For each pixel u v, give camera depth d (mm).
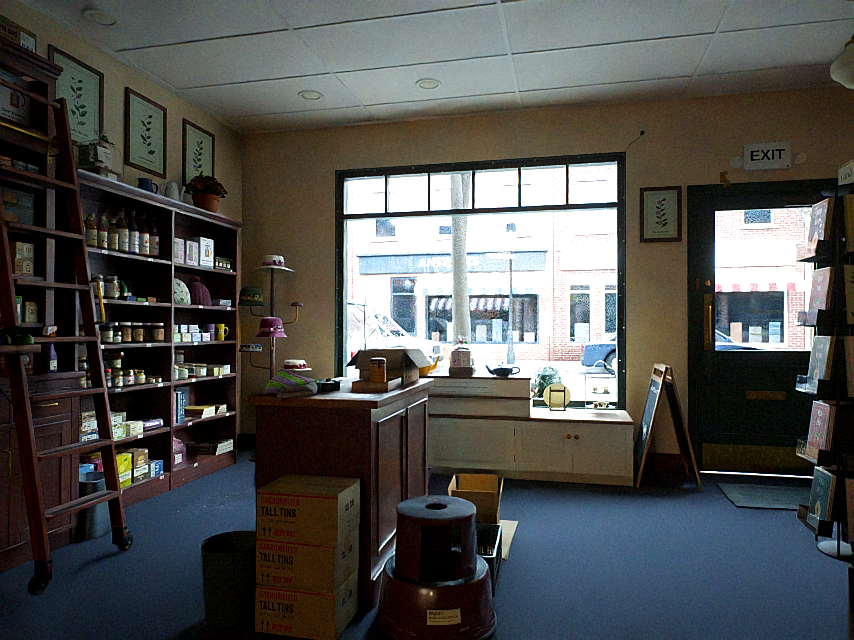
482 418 4222
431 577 2265
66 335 3153
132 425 3596
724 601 2323
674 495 3805
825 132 4240
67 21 3379
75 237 2808
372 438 2284
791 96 4294
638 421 4512
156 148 4196
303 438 2333
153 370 3935
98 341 2850
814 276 1838
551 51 3721
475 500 2846
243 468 4519
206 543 2243
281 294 5214
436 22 3381
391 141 4995
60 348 3161
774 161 4270
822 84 4206
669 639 2038
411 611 1959
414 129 4949
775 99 4318
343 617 2090
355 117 4902
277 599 2063
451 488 2990
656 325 4490
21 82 2920
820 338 1799
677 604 2297
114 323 3573
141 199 3631
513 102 4573
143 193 3615
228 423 4680
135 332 3633
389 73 4059
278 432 2359
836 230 1716
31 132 2766
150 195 3674
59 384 2826
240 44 3648
